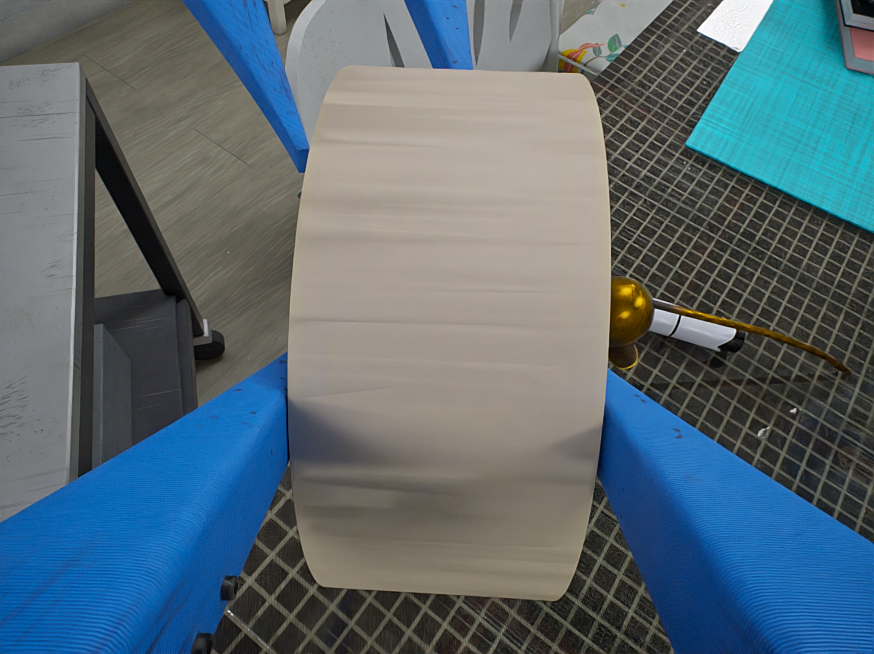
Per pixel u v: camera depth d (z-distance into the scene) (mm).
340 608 241
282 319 1132
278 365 101
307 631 235
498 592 114
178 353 835
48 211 492
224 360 1075
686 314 276
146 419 781
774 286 356
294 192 1298
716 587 56
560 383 87
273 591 241
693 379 316
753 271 360
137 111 1369
